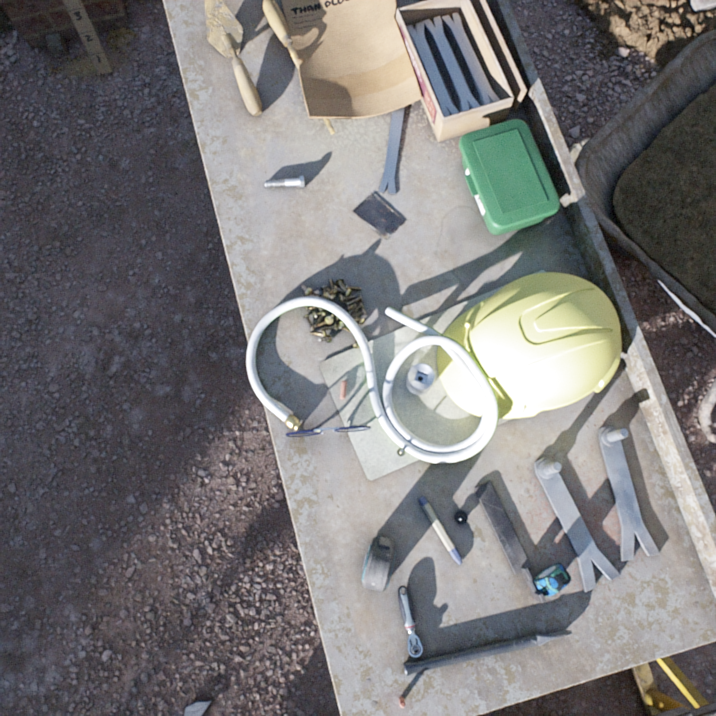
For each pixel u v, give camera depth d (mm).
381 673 970
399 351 1085
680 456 987
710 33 1548
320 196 1160
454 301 1111
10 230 2018
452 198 1158
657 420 1021
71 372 1907
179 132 2099
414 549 1013
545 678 967
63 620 1741
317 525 1022
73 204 2039
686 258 1437
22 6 2012
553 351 917
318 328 1100
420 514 1026
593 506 1027
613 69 2144
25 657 1719
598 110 2112
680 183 1440
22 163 2072
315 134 1190
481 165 1103
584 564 999
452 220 1148
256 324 1102
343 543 1015
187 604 1750
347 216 1150
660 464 1043
